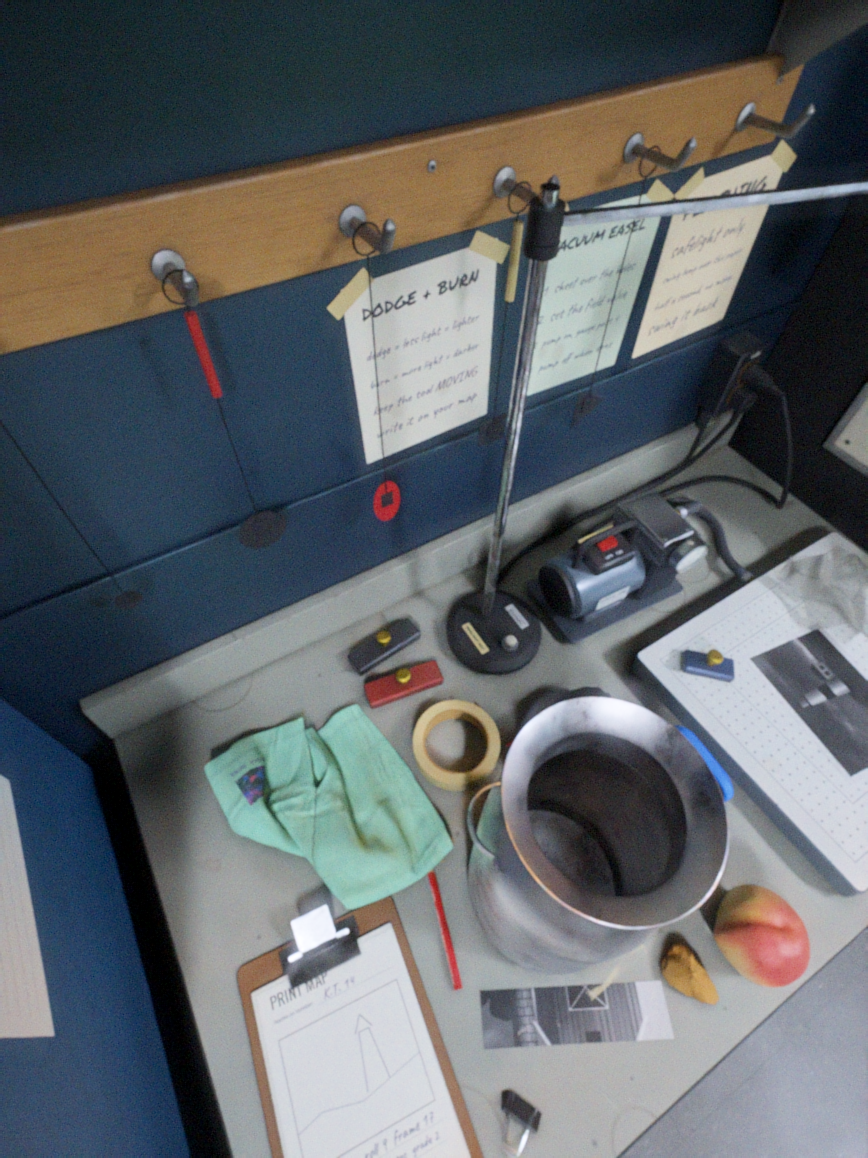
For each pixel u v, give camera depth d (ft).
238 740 2.459
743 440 3.519
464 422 2.299
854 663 2.568
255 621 2.484
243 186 1.314
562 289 2.082
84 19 1.071
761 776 2.283
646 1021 1.941
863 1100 4.136
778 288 2.780
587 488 3.040
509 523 2.884
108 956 1.913
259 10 1.179
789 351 3.074
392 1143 1.754
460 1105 1.812
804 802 2.230
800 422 3.177
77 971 1.692
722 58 1.786
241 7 1.163
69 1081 1.441
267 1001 1.940
